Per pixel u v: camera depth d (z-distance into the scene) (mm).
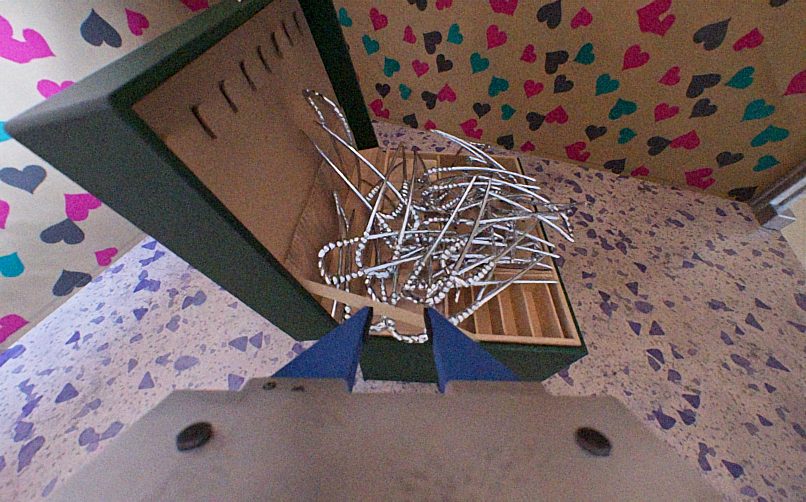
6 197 278
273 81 199
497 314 235
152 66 89
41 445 258
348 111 324
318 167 252
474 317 224
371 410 65
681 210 483
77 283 350
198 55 106
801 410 297
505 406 67
